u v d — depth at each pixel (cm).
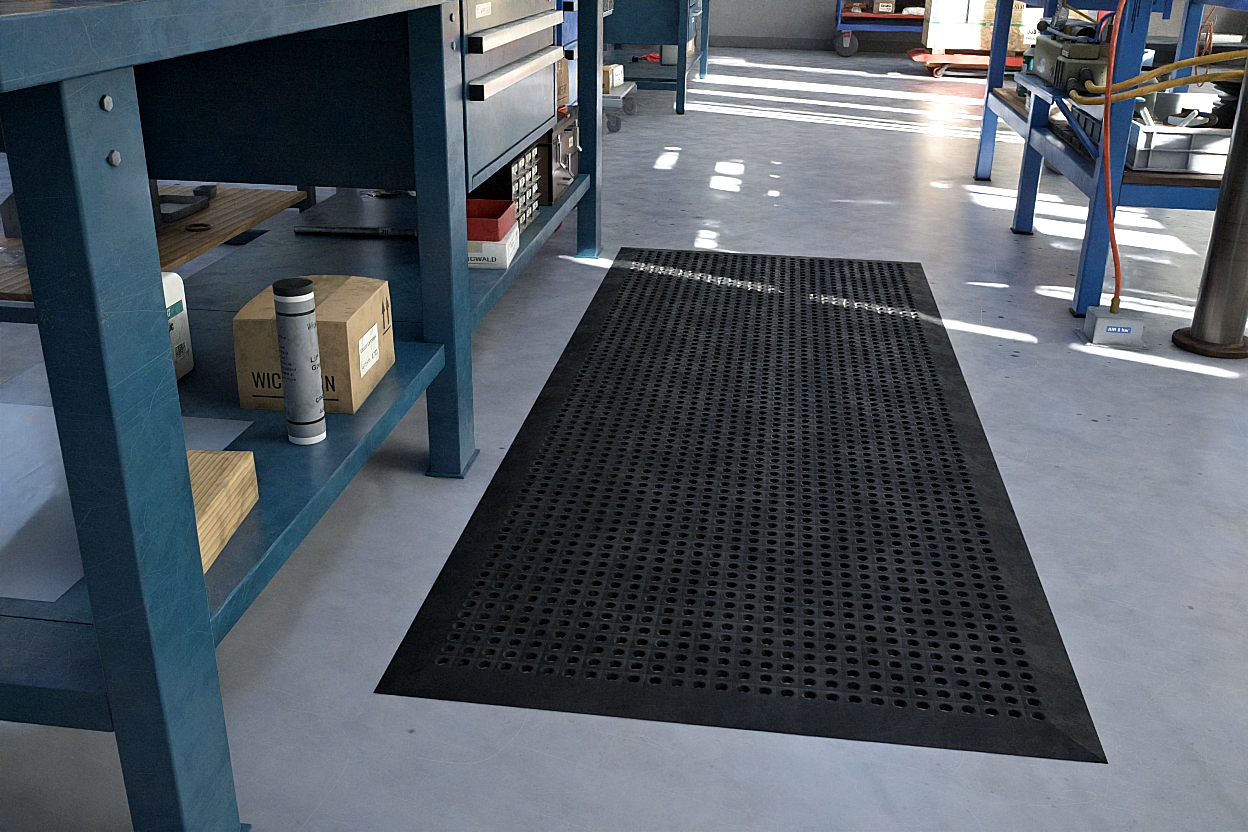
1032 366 281.1
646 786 140.6
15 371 265.5
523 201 285.8
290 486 154.7
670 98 718.1
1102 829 135.0
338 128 209.6
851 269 356.2
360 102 207.2
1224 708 156.8
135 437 104.0
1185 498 215.9
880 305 322.4
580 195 341.5
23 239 95.2
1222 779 143.4
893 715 153.1
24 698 114.3
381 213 302.1
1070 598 182.4
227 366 196.1
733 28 1038.9
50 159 92.2
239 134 212.4
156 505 108.4
